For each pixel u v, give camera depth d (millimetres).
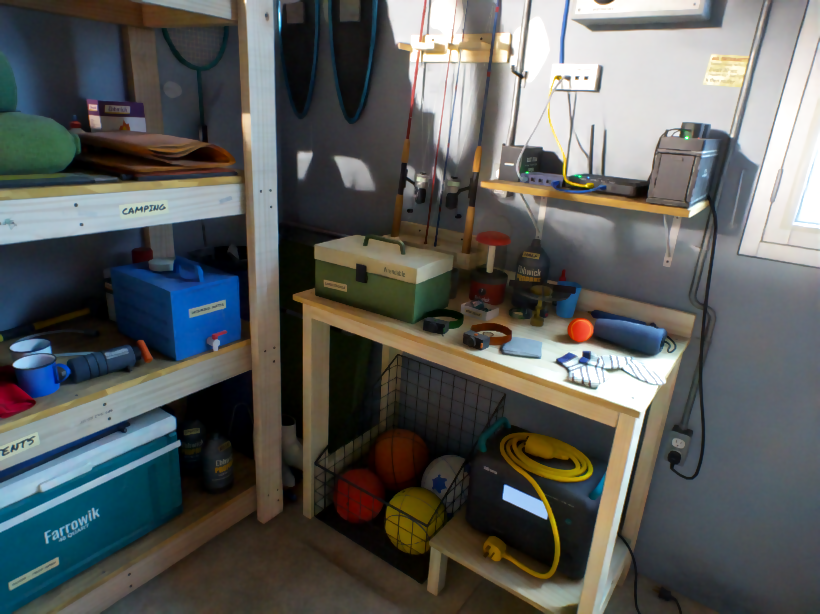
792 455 1491
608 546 1301
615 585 1623
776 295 1423
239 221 2260
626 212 1588
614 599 1733
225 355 1658
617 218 1606
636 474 1656
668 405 1611
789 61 1298
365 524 1942
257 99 1485
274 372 1792
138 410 1466
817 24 1264
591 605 1359
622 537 1699
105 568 1537
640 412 1140
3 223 1115
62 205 1195
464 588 1732
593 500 1461
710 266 1448
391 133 1997
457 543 1638
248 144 1510
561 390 1232
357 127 2080
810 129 1313
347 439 2211
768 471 1535
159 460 1627
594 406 1228
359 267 1554
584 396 1203
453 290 1732
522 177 1497
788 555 1558
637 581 1807
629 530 1714
